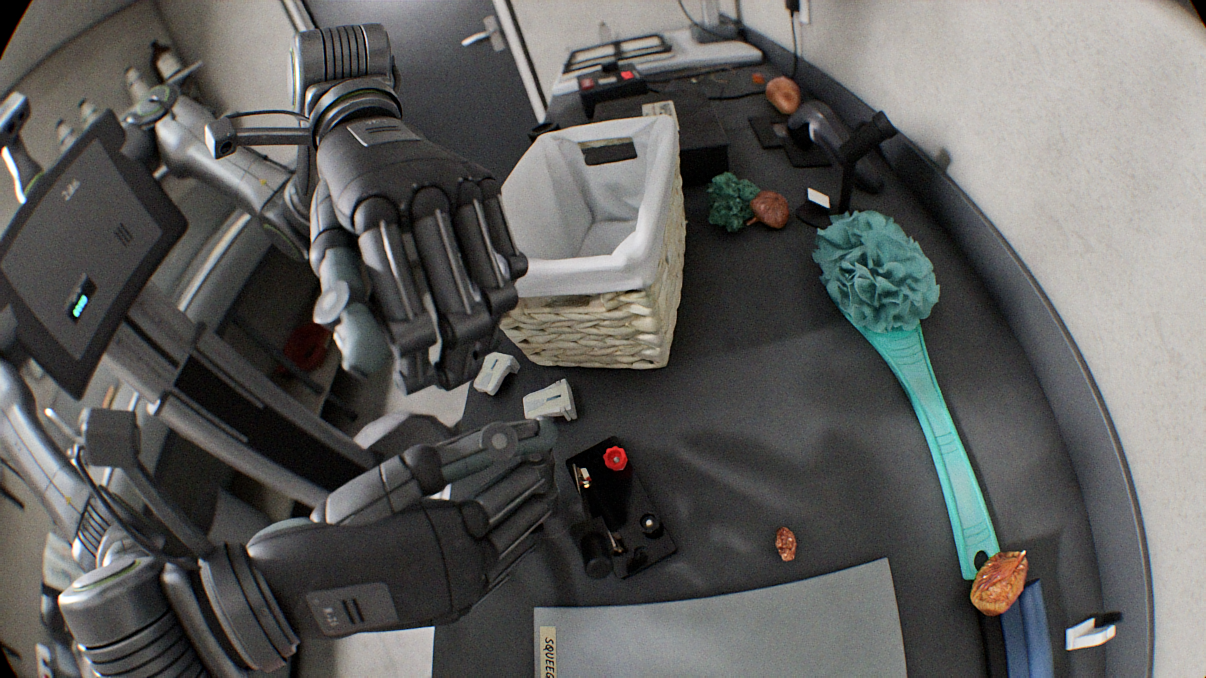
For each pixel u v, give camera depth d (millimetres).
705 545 267
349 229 156
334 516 145
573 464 319
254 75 1079
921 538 221
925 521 227
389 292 153
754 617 222
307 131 191
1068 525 168
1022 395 247
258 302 1570
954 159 334
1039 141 191
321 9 987
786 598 224
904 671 166
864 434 282
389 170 156
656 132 367
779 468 287
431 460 178
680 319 394
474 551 170
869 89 468
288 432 790
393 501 158
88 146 170
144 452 588
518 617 262
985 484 223
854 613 203
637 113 574
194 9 662
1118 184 113
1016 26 150
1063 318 214
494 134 1613
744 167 531
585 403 363
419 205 159
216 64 950
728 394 334
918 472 250
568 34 1220
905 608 197
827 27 508
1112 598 99
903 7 298
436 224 165
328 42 178
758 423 312
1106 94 89
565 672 225
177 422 503
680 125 515
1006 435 236
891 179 454
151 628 58
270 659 98
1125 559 99
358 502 151
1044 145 187
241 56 978
